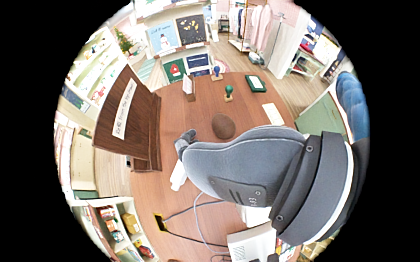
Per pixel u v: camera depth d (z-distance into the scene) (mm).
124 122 145
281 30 662
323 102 549
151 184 247
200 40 315
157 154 259
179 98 333
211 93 332
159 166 249
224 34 2692
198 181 78
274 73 1583
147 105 245
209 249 171
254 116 297
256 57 1532
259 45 1176
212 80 354
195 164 70
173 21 190
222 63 1736
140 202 226
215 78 339
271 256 64
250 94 325
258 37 1066
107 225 312
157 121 292
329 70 1272
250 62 1763
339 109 331
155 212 217
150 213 215
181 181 214
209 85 345
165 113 317
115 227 410
